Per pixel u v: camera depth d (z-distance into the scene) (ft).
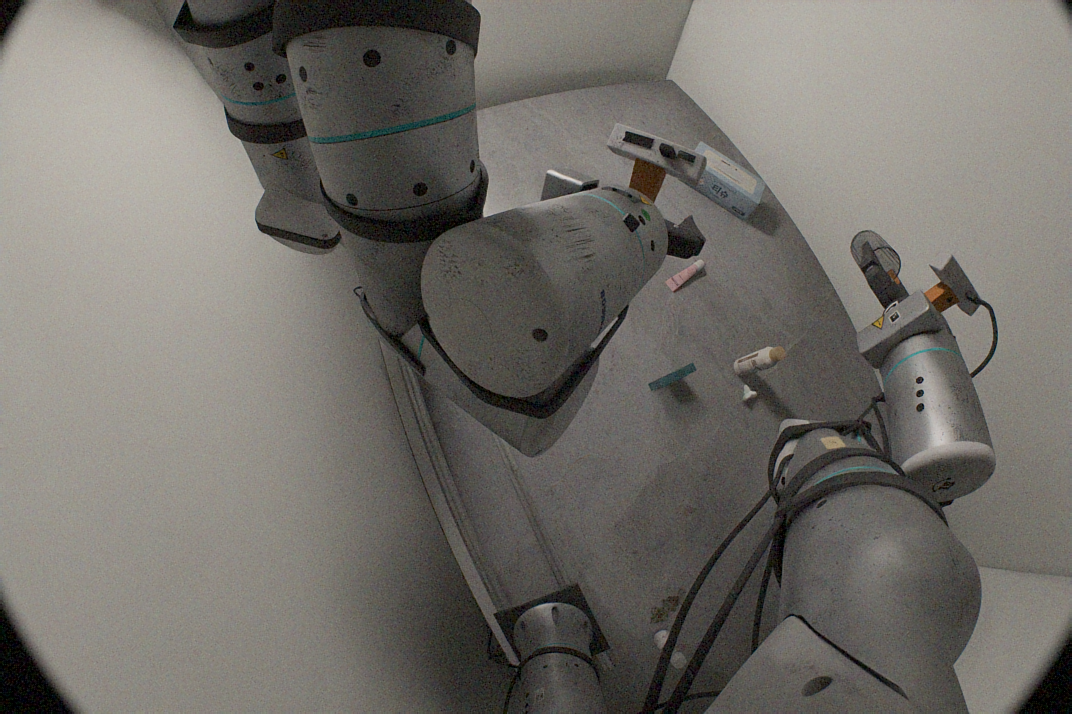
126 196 0.888
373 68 0.354
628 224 0.679
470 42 0.429
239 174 2.099
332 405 2.783
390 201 0.515
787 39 2.037
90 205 0.649
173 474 0.897
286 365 2.261
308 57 0.322
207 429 1.231
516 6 2.381
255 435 1.613
